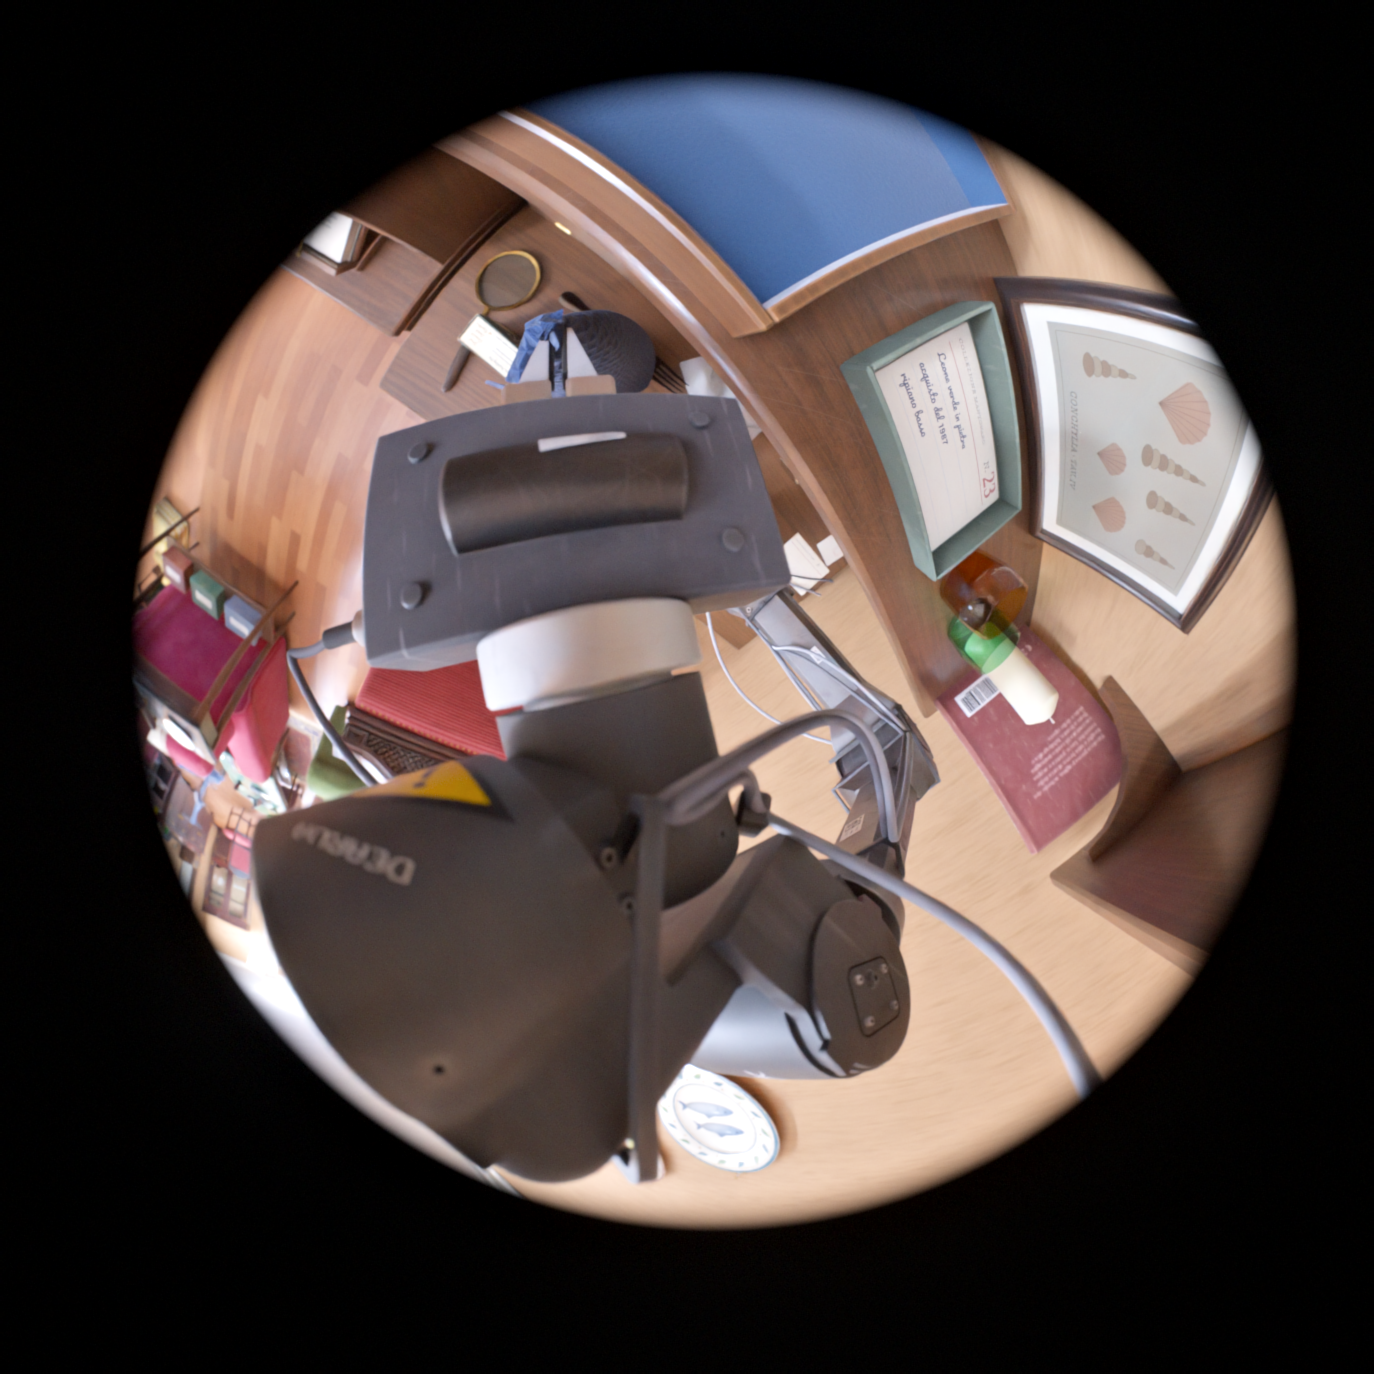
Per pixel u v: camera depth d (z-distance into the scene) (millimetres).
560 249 190
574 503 67
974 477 158
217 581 394
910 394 118
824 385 116
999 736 311
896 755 242
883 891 90
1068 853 241
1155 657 140
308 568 793
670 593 80
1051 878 217
